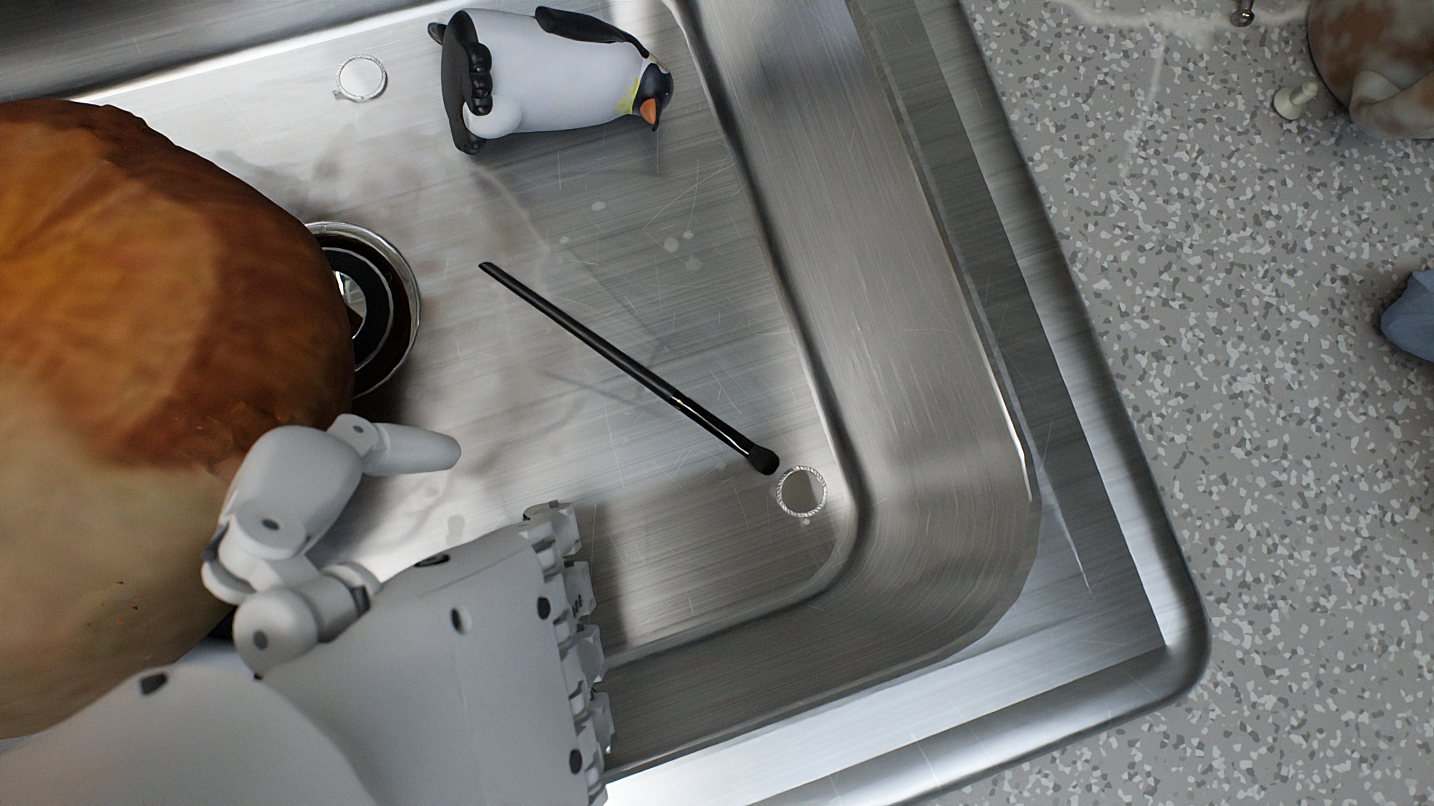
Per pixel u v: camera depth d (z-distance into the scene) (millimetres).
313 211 480
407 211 485
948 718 294
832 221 409
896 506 429
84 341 323
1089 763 298
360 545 455
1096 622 303
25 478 296
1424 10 299
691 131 505
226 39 481
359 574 211
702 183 500
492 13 431
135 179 360
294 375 339
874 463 447
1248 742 303
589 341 473
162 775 135
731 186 501
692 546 467
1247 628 309
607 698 303
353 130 490
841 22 345
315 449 234
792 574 469
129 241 345
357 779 153
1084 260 327
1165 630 304
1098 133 336
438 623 207
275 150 485
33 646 294
